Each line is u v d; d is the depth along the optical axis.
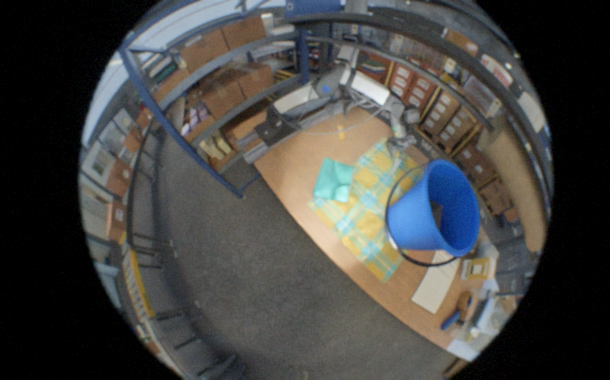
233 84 0.630
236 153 1.051
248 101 0.789
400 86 1.819
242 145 0.623
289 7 0.257
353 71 0.319
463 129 1.279
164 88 0.299
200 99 0.960
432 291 0.299
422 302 0.284
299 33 0.576
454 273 0.311
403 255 0.335
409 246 0.323
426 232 0.233
